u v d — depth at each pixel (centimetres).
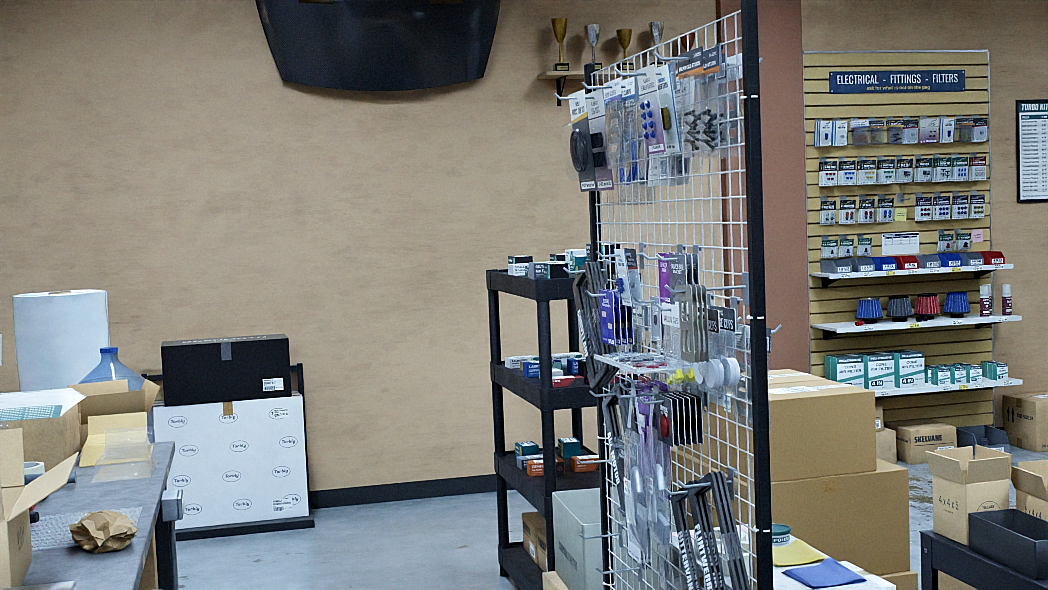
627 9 670.1
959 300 704.7
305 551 561.9
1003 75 729.1
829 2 699.0
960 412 732.9
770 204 689.7
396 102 642.4
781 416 366.8
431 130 647.7
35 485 228.8
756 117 225.9
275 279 632.4
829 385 389.7
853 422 373.7
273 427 604.2
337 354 642.4
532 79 659.4
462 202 653.9
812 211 701.9
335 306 640.7
